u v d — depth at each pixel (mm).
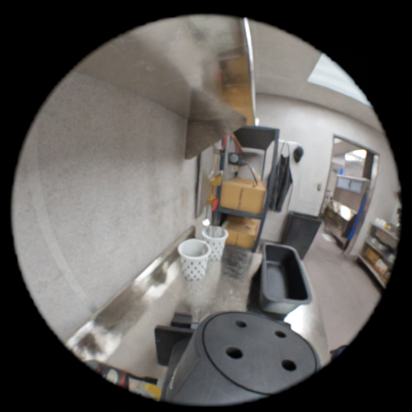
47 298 101
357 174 1676
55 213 137
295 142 1555
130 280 348
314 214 1747
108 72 117
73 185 165
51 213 129
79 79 93
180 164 520
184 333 100
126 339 204
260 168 1882
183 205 623
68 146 135
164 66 139
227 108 327
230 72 155
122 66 114
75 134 139
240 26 54
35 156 83
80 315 165
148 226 409
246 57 110
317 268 1556
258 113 1608
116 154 243
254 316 59
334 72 473
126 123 238
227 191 1095
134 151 291
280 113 1486
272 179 890
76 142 147
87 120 150
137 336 222
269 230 2118
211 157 760
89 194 203
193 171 649
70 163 149
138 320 268
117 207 281
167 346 95
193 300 370
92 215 217
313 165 1549
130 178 302
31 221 92
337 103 909
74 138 141
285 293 387
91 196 208
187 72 162
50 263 123
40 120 69
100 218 238
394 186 846
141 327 251
